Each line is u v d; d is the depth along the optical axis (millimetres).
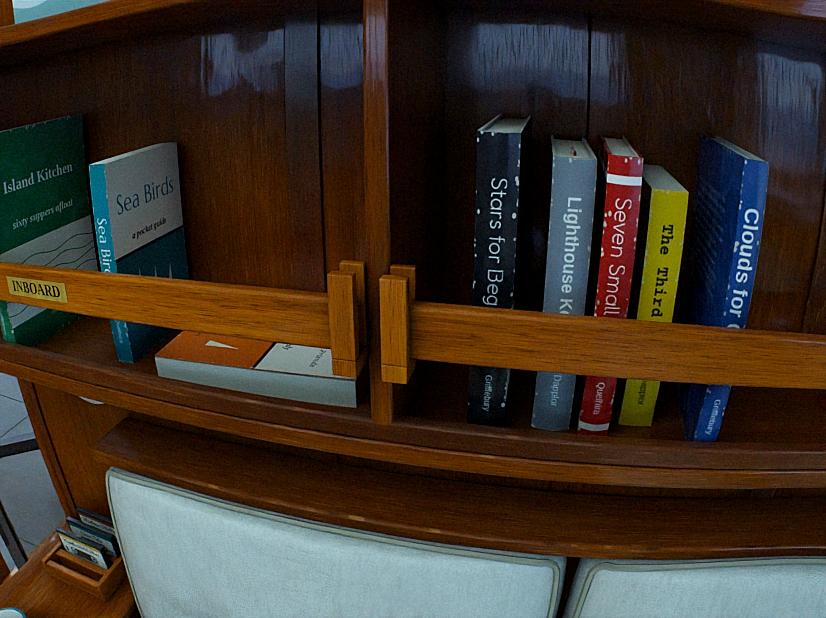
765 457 359
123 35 488
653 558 516
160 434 690
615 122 474
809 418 417
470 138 508
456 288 558
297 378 461
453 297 562
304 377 460
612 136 479
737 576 475
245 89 535
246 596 588
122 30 440
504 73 481
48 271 425
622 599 516
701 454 369
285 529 572
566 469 395
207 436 698
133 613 726
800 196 452
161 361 481
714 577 482
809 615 453
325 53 507
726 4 272
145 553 631
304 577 564
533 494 605
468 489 616
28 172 504
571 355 350
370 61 330
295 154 543
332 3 423
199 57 532
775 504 543
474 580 537
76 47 518
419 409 460
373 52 328
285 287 598
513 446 397
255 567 577
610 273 374
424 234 461
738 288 339
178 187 569
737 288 340
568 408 425
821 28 281
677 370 338
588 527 551
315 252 573
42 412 780
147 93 557
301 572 564
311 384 461
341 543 558
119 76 557
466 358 366
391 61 333
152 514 611
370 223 365
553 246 386
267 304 384
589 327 341
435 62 448
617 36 448
